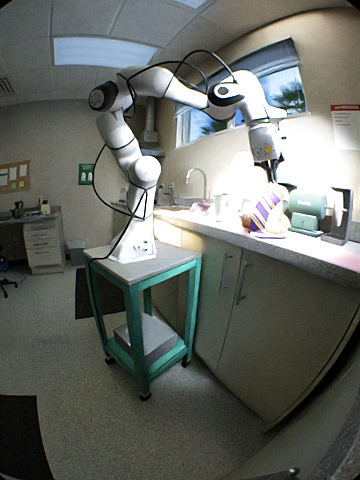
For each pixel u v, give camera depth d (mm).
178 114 1799
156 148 2238
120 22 631
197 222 770
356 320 259
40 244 1819
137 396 726
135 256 671
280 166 948
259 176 1104
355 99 379
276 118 383
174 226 1023
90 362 905
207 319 822
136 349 573
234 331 662
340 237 598
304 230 644
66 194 2342
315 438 93
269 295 515
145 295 1071
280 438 264
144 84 398
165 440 474
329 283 340
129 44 979
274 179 454
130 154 629
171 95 456
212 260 758
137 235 666
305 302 402
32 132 1747
